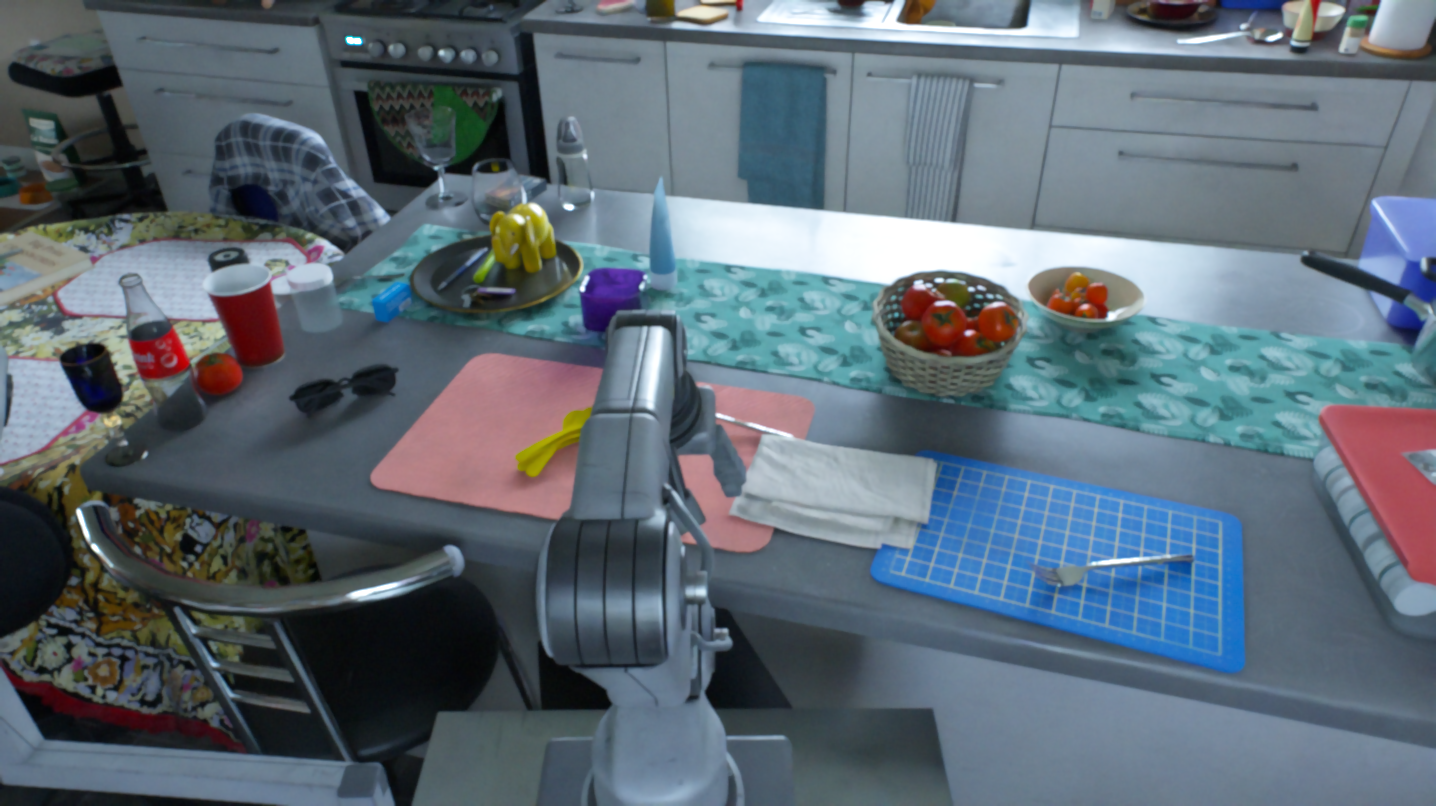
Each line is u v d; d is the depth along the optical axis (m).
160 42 3.211
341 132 3.264
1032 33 2.623
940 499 1.204
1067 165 2.696
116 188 4.314
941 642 1.064
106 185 4.341
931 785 1.075
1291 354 1.445
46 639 1.566
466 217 1.870
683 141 2.947
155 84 3.346
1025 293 1.603
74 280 2.024
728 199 3.009
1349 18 2.390
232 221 2.209
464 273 1.681
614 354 0.613
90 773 0.756
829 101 2.770
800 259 1.712
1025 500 1.200
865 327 1.528
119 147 3.845
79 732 1.886
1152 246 1.721
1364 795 1.415
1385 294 1.428
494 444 1.309
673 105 2.895
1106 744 1.494
